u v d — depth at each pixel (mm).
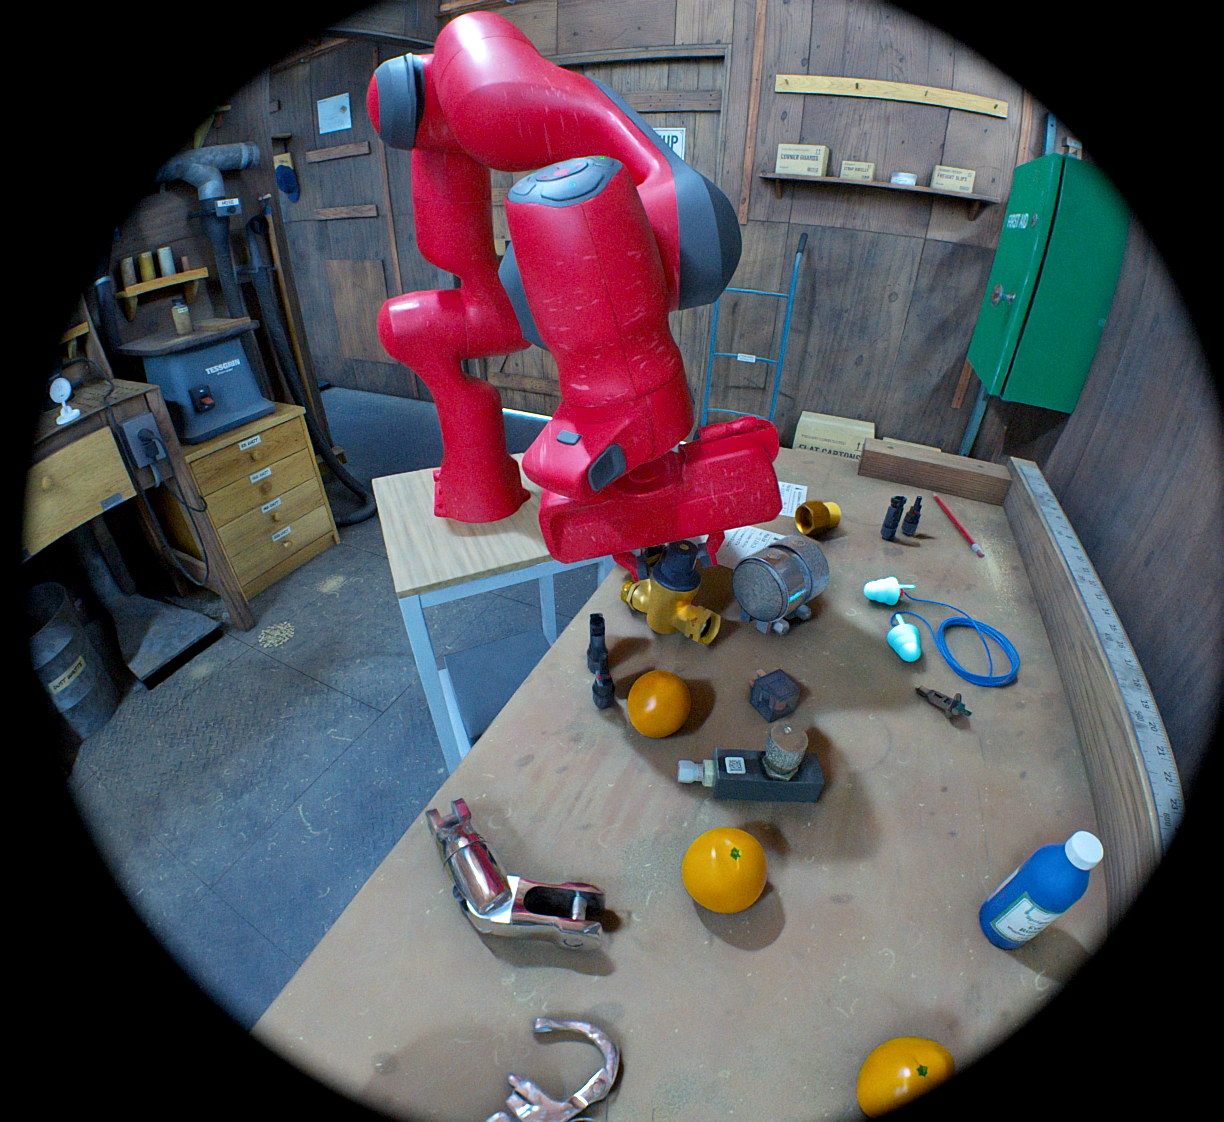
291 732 1409
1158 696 408
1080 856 235
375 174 2966
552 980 275
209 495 1618
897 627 496
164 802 1186
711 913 309
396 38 2165
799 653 501
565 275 285
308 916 1017
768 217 2352
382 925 293
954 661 486
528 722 426
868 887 321
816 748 413
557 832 351
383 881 315
